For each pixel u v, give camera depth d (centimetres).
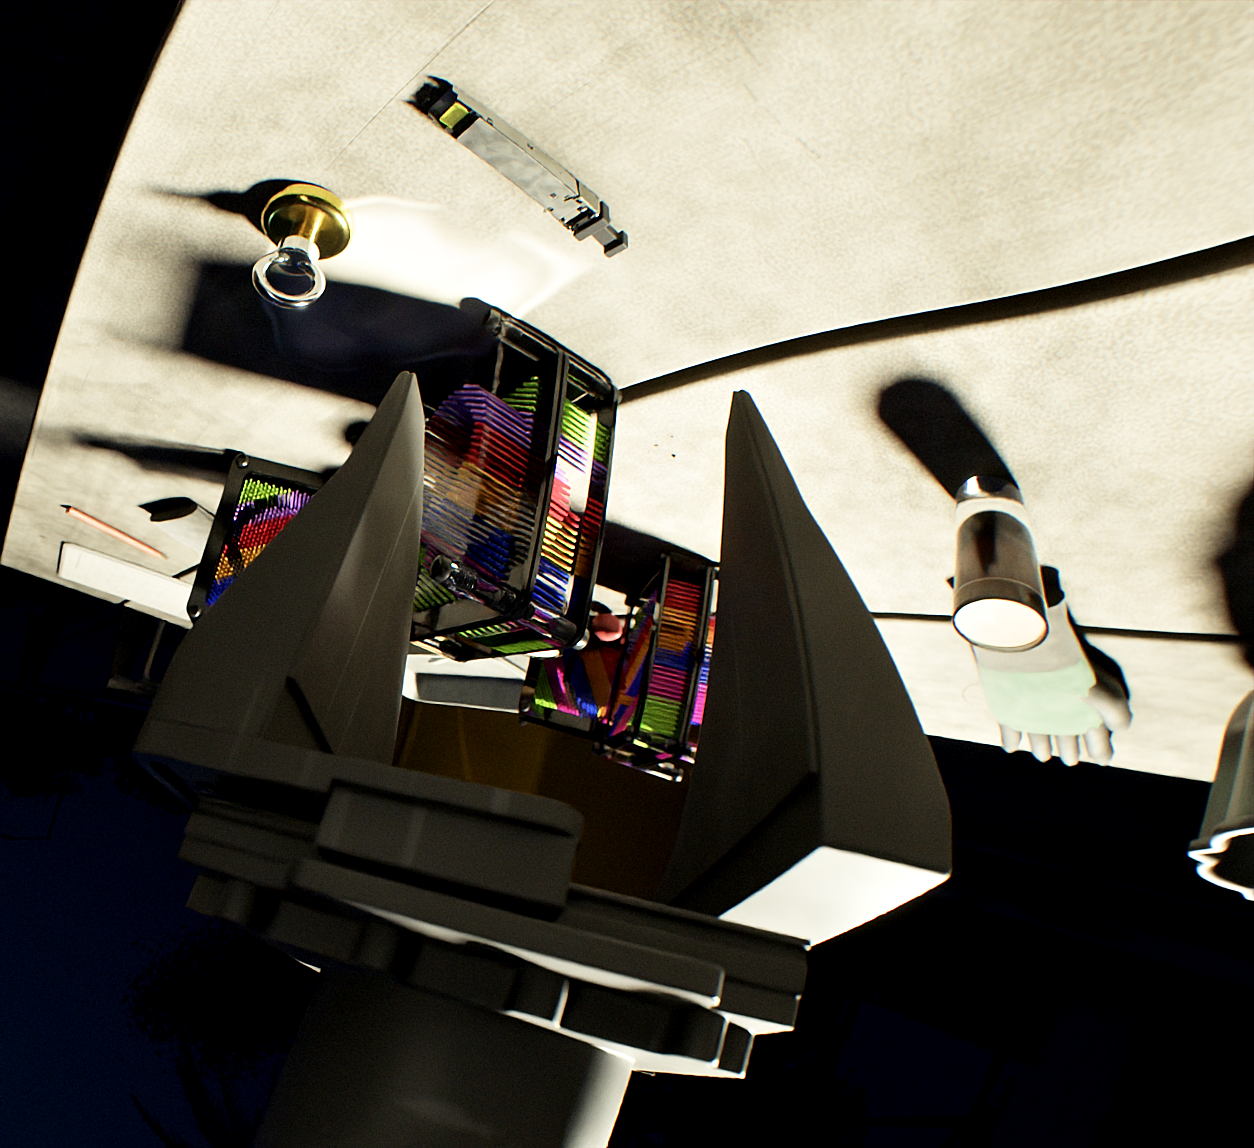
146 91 13.5
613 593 38.8
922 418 9.7
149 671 204.9
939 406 8.5
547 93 8.9
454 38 8.3
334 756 7.3
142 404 37.2
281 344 26.8
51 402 40.0
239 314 25.4
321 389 29.6
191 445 41.3
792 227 7.9
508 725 131.2
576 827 5.9
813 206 6.6
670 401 19.0
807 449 16.0
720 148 7.2
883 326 8.4
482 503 23.3
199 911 9.0
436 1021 7.5
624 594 38.1
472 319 20.2
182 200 18.7
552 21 6.3
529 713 46.9
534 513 19.4
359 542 8.9
